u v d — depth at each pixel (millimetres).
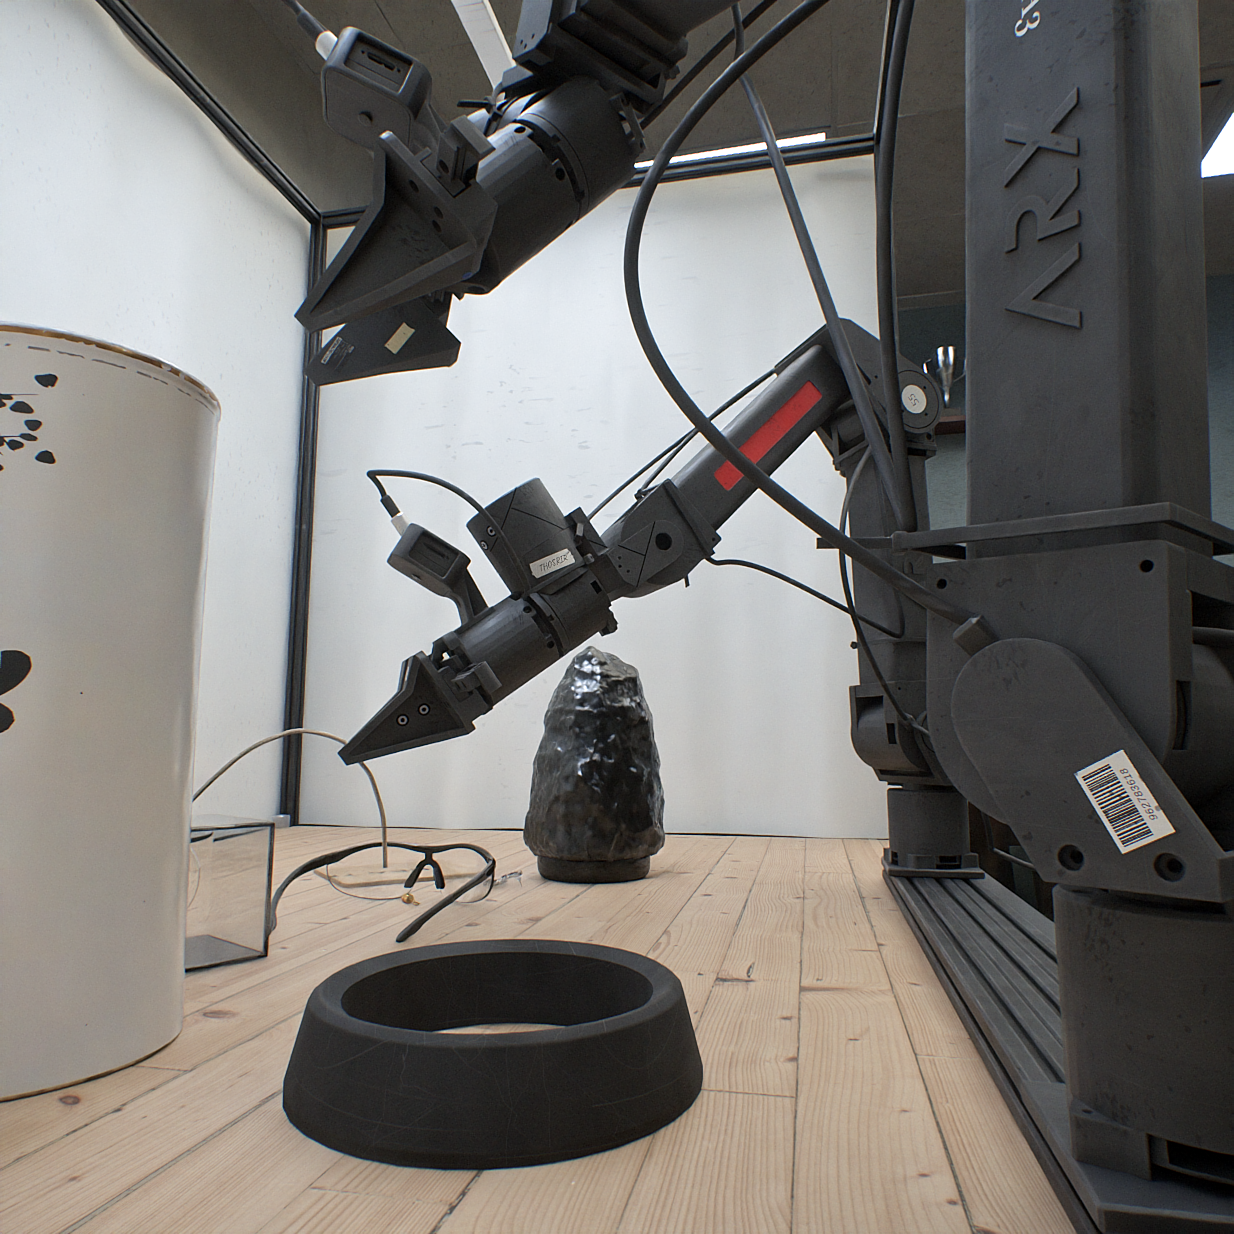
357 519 1353
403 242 387
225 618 1205
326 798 1307
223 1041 357
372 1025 273
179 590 366
